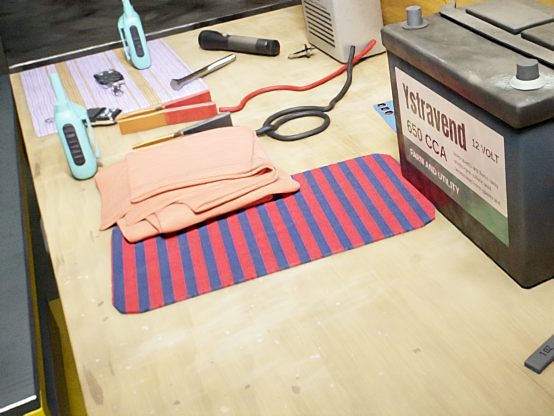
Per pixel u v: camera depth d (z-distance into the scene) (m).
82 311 0.686
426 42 0.714
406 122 0.790
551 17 0.724
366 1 1.183
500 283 0.666
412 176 0.822
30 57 1.405
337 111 1.044
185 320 0.660
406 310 0.645
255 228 0.780
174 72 1.242
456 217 0.743
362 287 0.680
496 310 0.634
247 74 1.213
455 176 0.715
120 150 0.994
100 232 0.809
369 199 0.812
